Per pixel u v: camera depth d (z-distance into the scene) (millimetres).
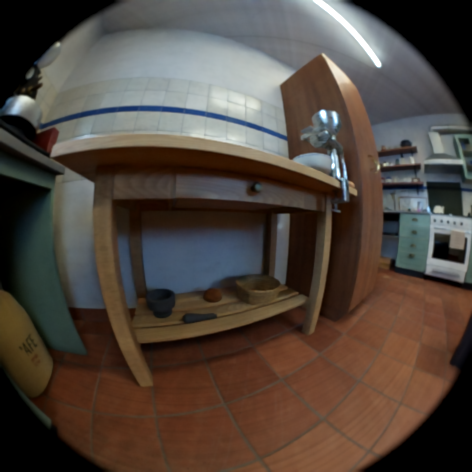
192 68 700
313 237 974
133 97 598
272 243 1045
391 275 1367
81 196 585
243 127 939
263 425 252
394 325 552
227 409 326
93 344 480
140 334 450
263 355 603
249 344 687
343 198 502
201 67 724
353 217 695
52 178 296
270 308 697
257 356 599
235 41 757
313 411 268
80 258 615
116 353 488
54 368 199
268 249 1064
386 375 271
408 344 351
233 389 417
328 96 643
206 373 493
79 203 585
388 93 772
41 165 202
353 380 339
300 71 752
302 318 885
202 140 283
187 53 641
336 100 604
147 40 440
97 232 295
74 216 578
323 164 451
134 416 217
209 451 151
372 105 1210
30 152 124
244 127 942
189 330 522
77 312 603
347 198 502
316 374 439
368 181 668
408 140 1057
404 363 263
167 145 256
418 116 702
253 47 846
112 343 542
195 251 908
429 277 958
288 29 493
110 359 437
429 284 809
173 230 842
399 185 1495
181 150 279
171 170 366
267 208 752
